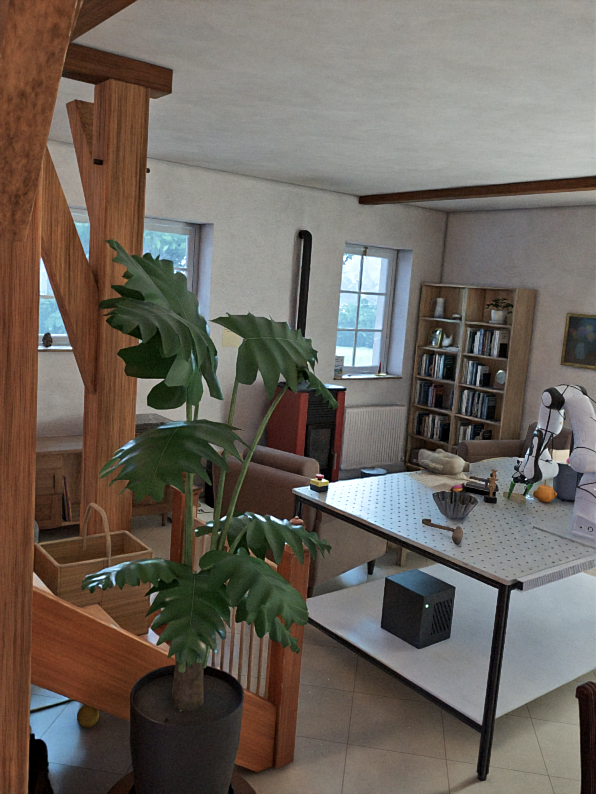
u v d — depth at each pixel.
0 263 1.513
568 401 3.316
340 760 2.873
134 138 3.038
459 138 4.027
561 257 6.437
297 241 6.395
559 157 4.334
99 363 3.111
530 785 2.809
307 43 2.656
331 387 6.155
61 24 1.278
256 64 2.955
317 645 3.789
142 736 2.067
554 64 2.683
